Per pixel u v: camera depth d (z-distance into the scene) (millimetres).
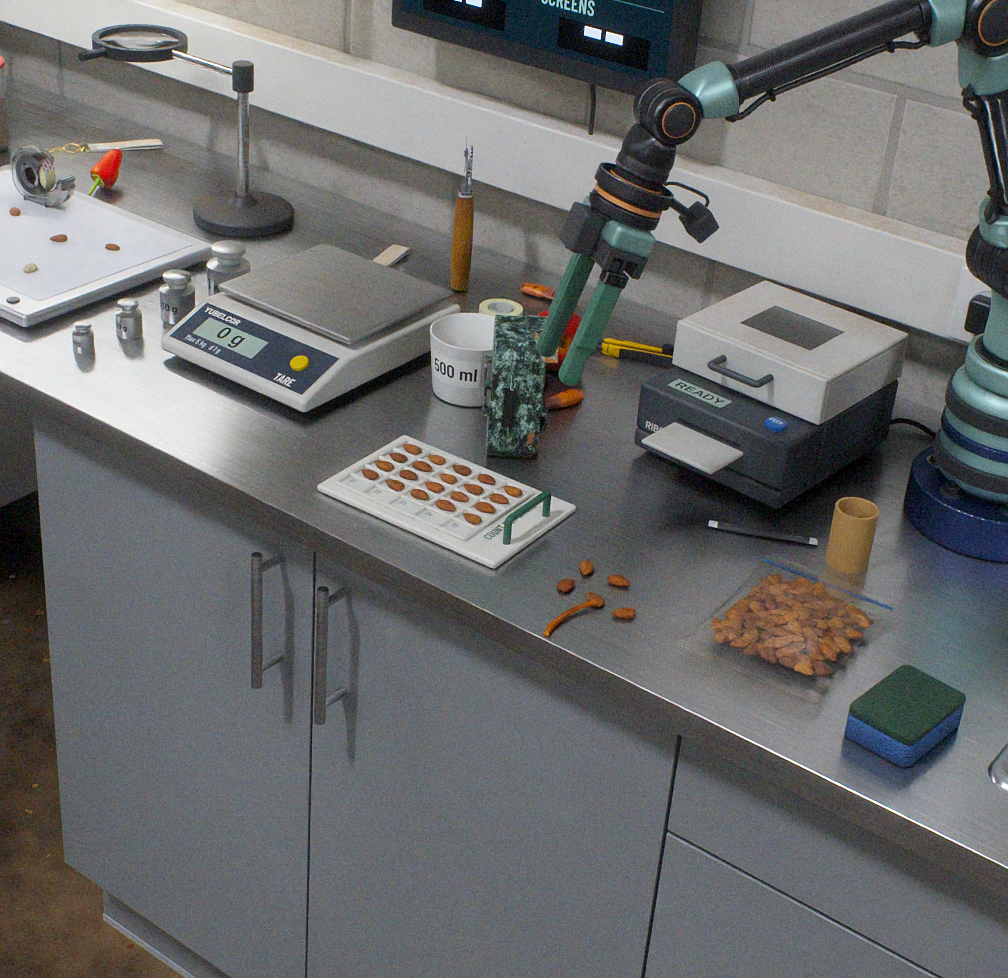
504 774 1748
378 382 2010
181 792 2131
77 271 2170
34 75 2856
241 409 1930
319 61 2383
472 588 1650
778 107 2035
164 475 1852
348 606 1804
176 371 2000
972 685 1567
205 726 2047
